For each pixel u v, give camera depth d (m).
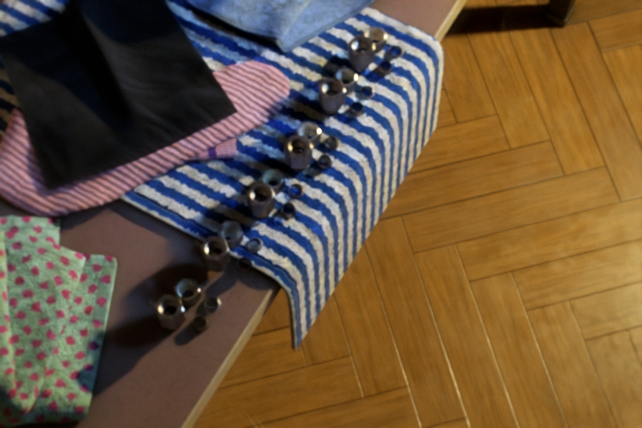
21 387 0.937
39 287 0.982
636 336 1.755
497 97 1.924
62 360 0.968
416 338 1.755
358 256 1.810
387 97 1.076
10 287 0.980
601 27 1.978
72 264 0.999
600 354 1.744
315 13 1.112
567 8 1.938
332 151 1.053
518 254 1.810
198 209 1.031
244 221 1.026
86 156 1.042
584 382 1.727
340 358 1.743
